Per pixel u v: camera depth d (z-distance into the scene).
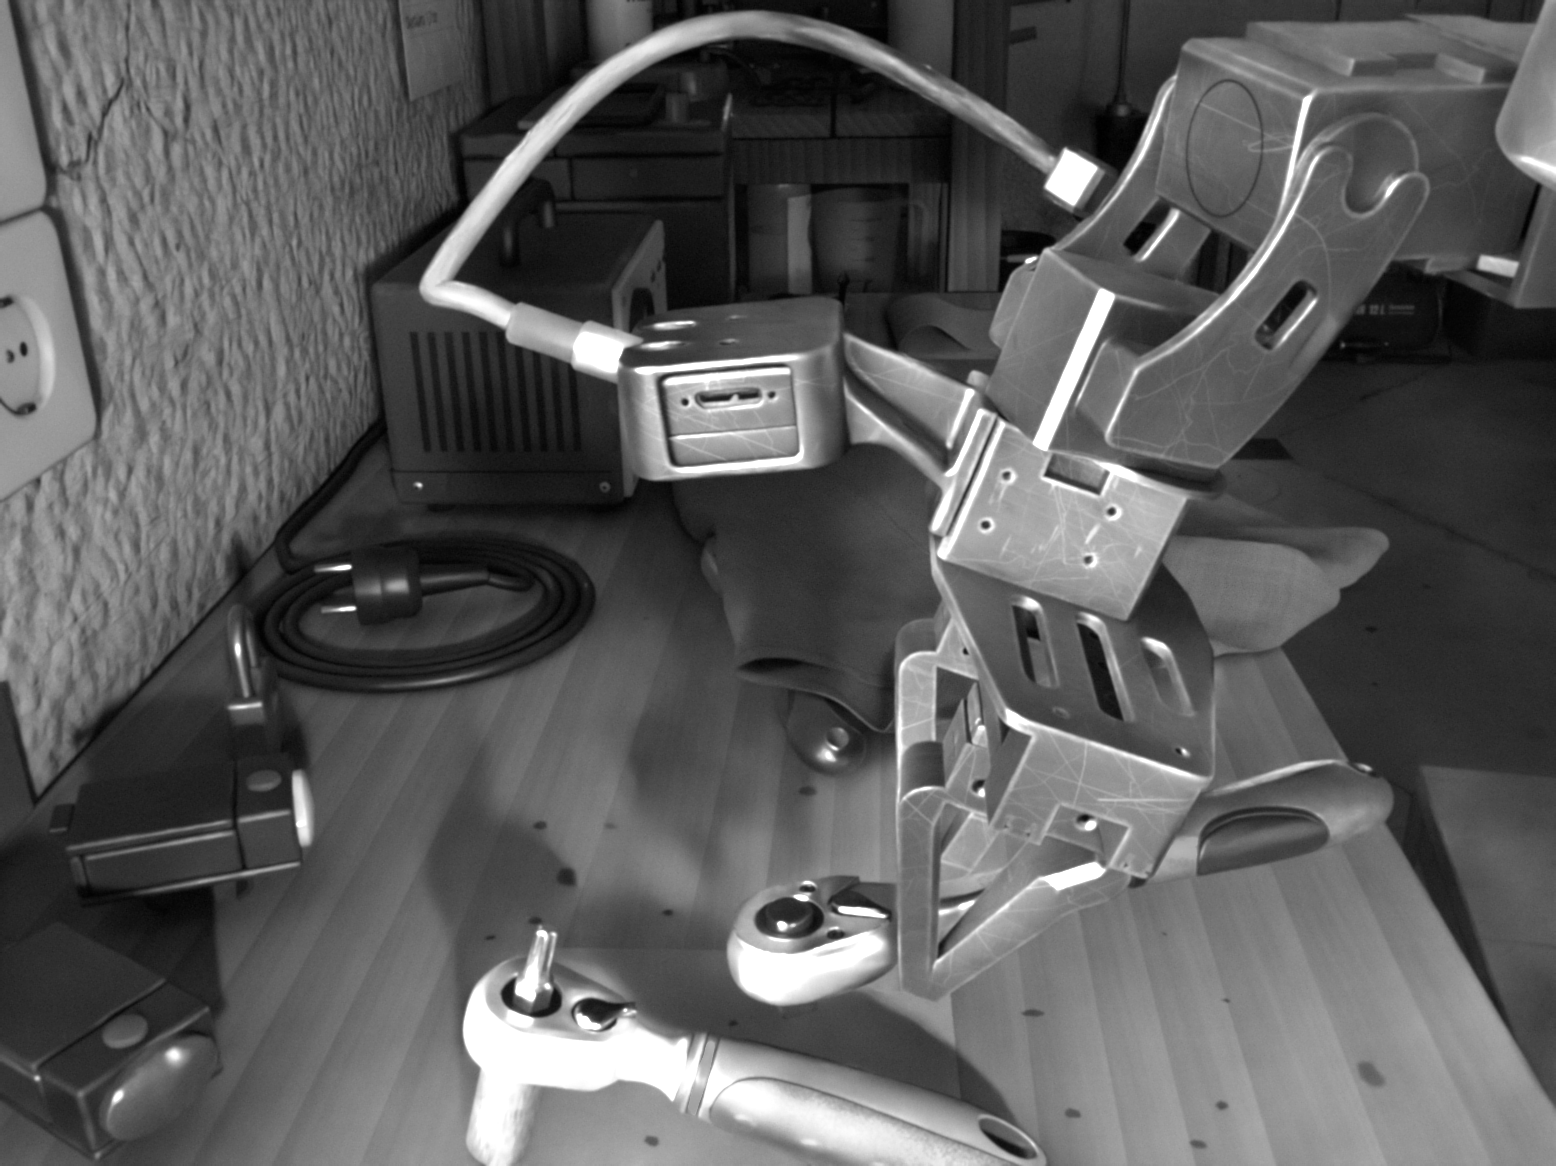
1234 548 0.665
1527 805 0.799
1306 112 0.269
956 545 0.322
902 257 2.832
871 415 0.311
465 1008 0.446
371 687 0.625
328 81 0.885
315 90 0.861
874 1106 0.363
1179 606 0.347
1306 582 0.656
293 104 0.829
